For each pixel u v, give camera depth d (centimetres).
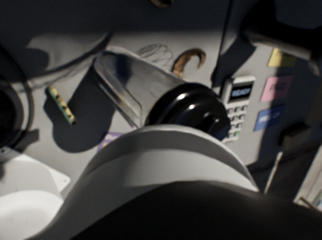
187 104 24.1
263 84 63.2
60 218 6.6
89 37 36.9
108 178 7.2
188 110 24.1
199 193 5.7
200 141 9.6
